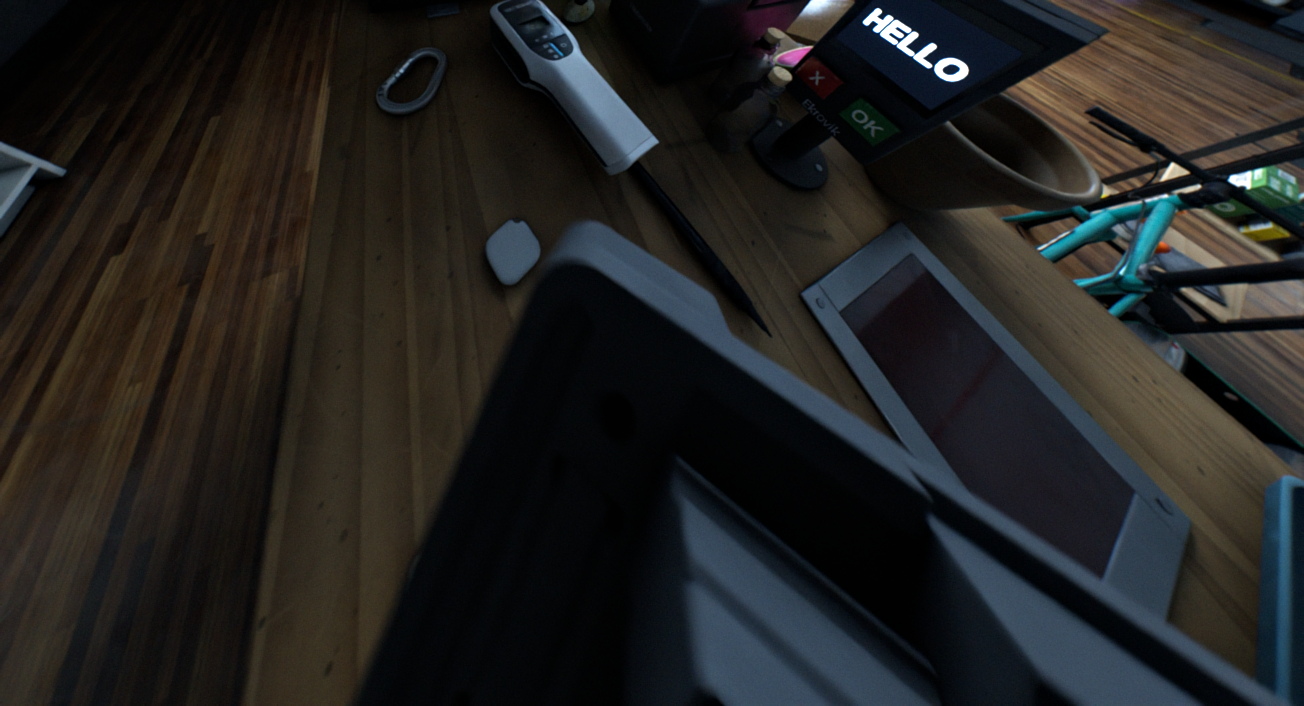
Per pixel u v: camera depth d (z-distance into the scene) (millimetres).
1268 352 1166
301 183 1101
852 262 253
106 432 702
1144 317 996
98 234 931
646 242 245
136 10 1516
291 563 137
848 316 227
